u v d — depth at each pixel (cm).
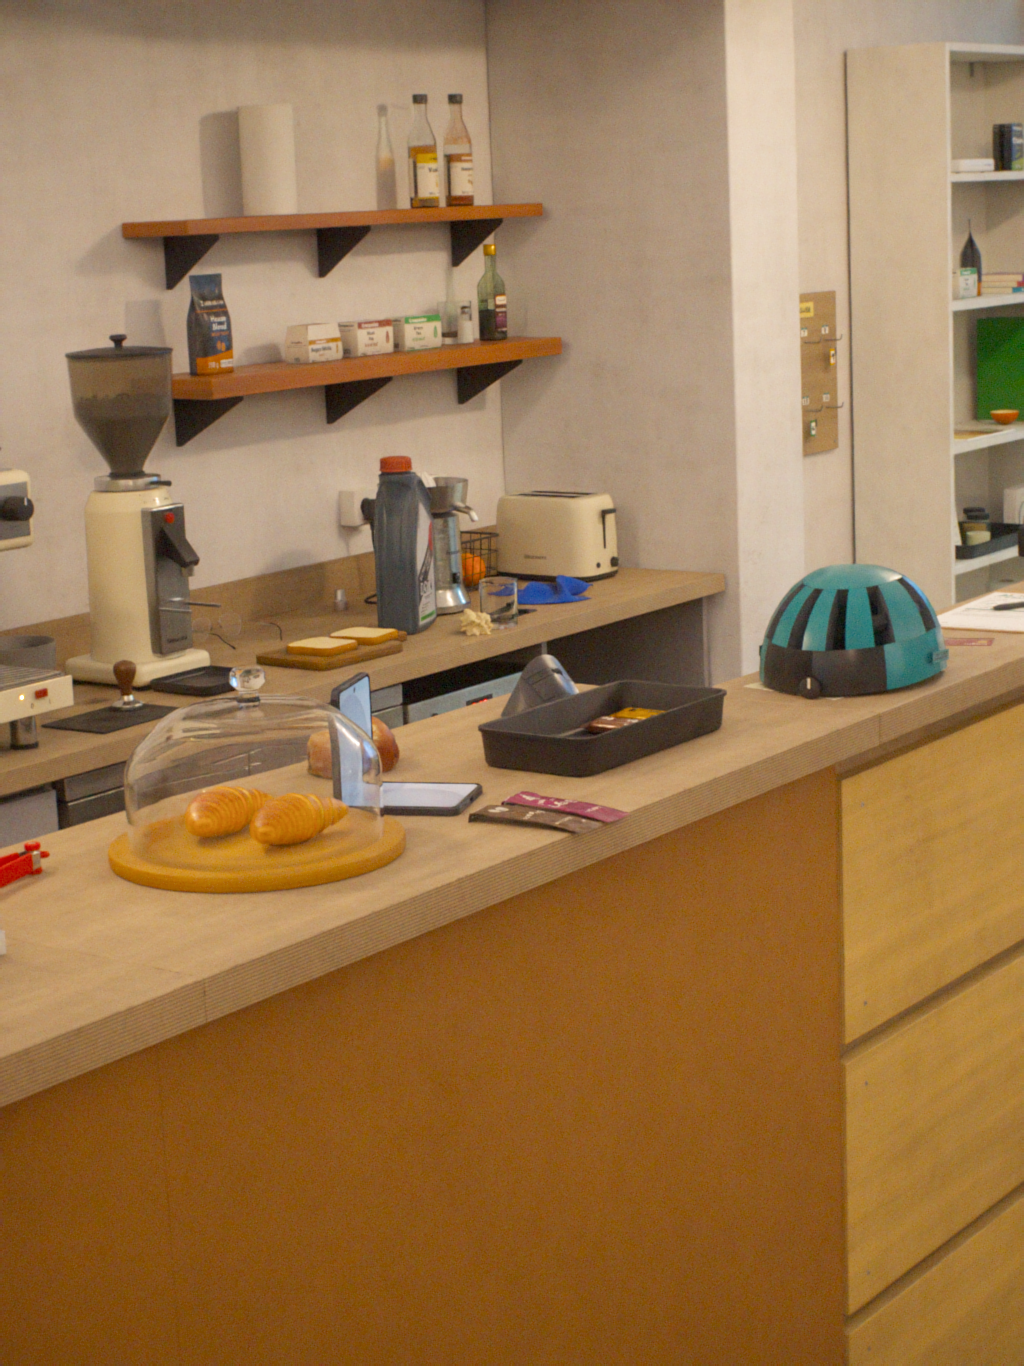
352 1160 236.1
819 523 646.3
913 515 648.1
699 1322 290.2
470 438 602.8
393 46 568.2
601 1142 270.4
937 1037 333.2
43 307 489.4
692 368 577.7
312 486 557.9
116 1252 211.4
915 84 626.6
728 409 573.9
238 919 225.2
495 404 609.7
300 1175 230.1
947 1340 343.5
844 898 309.1
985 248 706.7
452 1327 251.1
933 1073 333.1
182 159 516.9
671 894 277.9
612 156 580.3
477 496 606.8
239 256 533.0
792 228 586.6
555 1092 262.6
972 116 694.1
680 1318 286.7
